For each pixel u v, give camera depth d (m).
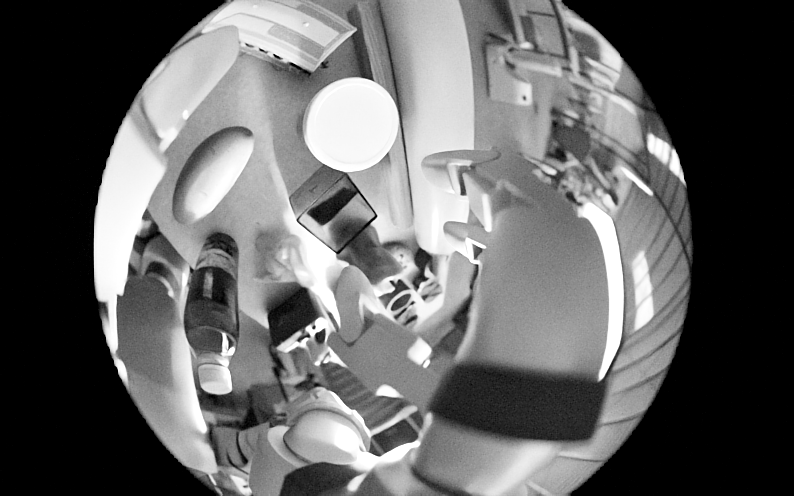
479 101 1.270
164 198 0.096
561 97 2.320
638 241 3.248
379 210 0.339
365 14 0.086
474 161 0.072
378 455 2.196
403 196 0.307
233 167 0.125
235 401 1.585
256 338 1.324
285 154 0.190
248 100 0.118
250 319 1.189
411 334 0.064
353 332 0.071
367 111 0.135
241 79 0.093
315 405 0.101
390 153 0.245
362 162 0.165
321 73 0.146
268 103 0.136
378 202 0.327
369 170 0.279
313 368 2.255
